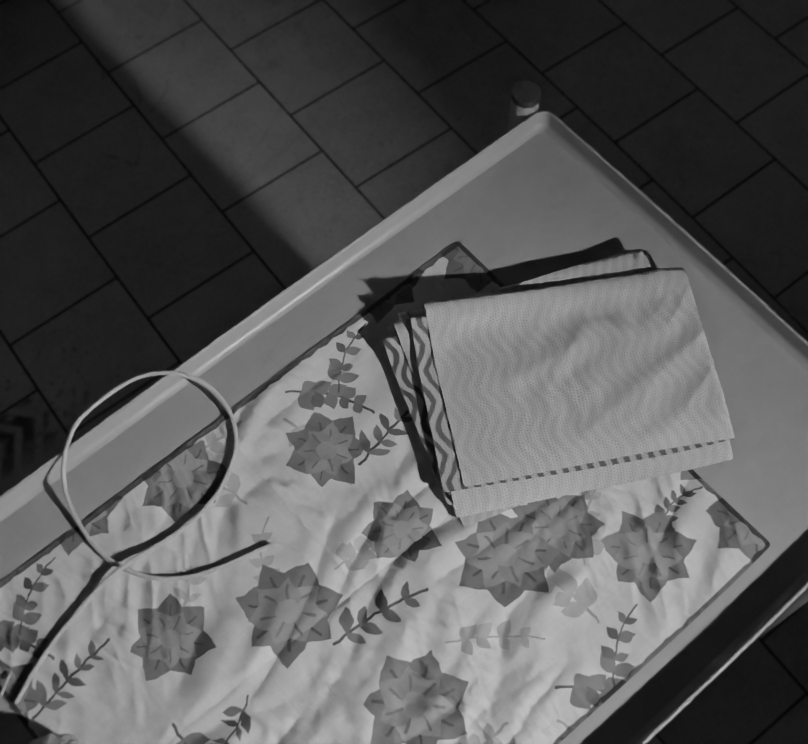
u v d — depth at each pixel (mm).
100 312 1939
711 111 2120
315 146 2087
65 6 2249
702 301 943
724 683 1660
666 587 837
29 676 806
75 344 1913
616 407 886
